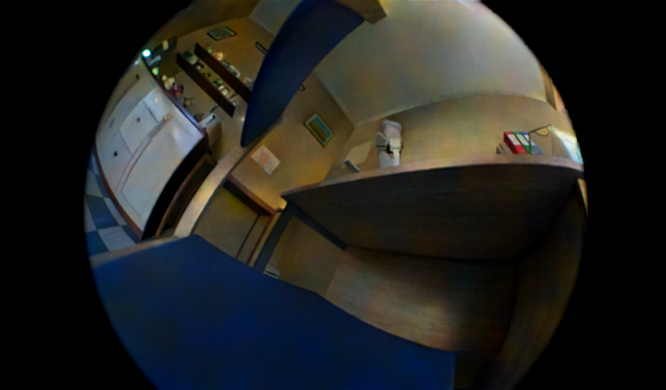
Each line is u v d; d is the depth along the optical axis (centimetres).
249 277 19.7
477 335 17.7
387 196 30.9
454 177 17.9
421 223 33.6
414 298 44.0
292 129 156.0
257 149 126.1
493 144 56.2
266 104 16.8
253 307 11.0
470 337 19.2
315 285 97.0
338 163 196.7
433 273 45.0
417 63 104.8
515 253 18.9
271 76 10.5
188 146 49.9
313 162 181.8
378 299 53.2
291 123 154.2
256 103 13.9
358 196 35.9
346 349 9.9
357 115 234.1
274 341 7.2
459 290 33.7
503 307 15.8
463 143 79.2
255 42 86.0
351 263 74.0
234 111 92.0
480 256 31.9
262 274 27.0
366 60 132.7
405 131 142.1
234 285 13.1
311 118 176.1
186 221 16.6
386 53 111.0
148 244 5.8
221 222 101.6
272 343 6.8
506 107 45.4
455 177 17.7
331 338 11.7
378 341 13.6
